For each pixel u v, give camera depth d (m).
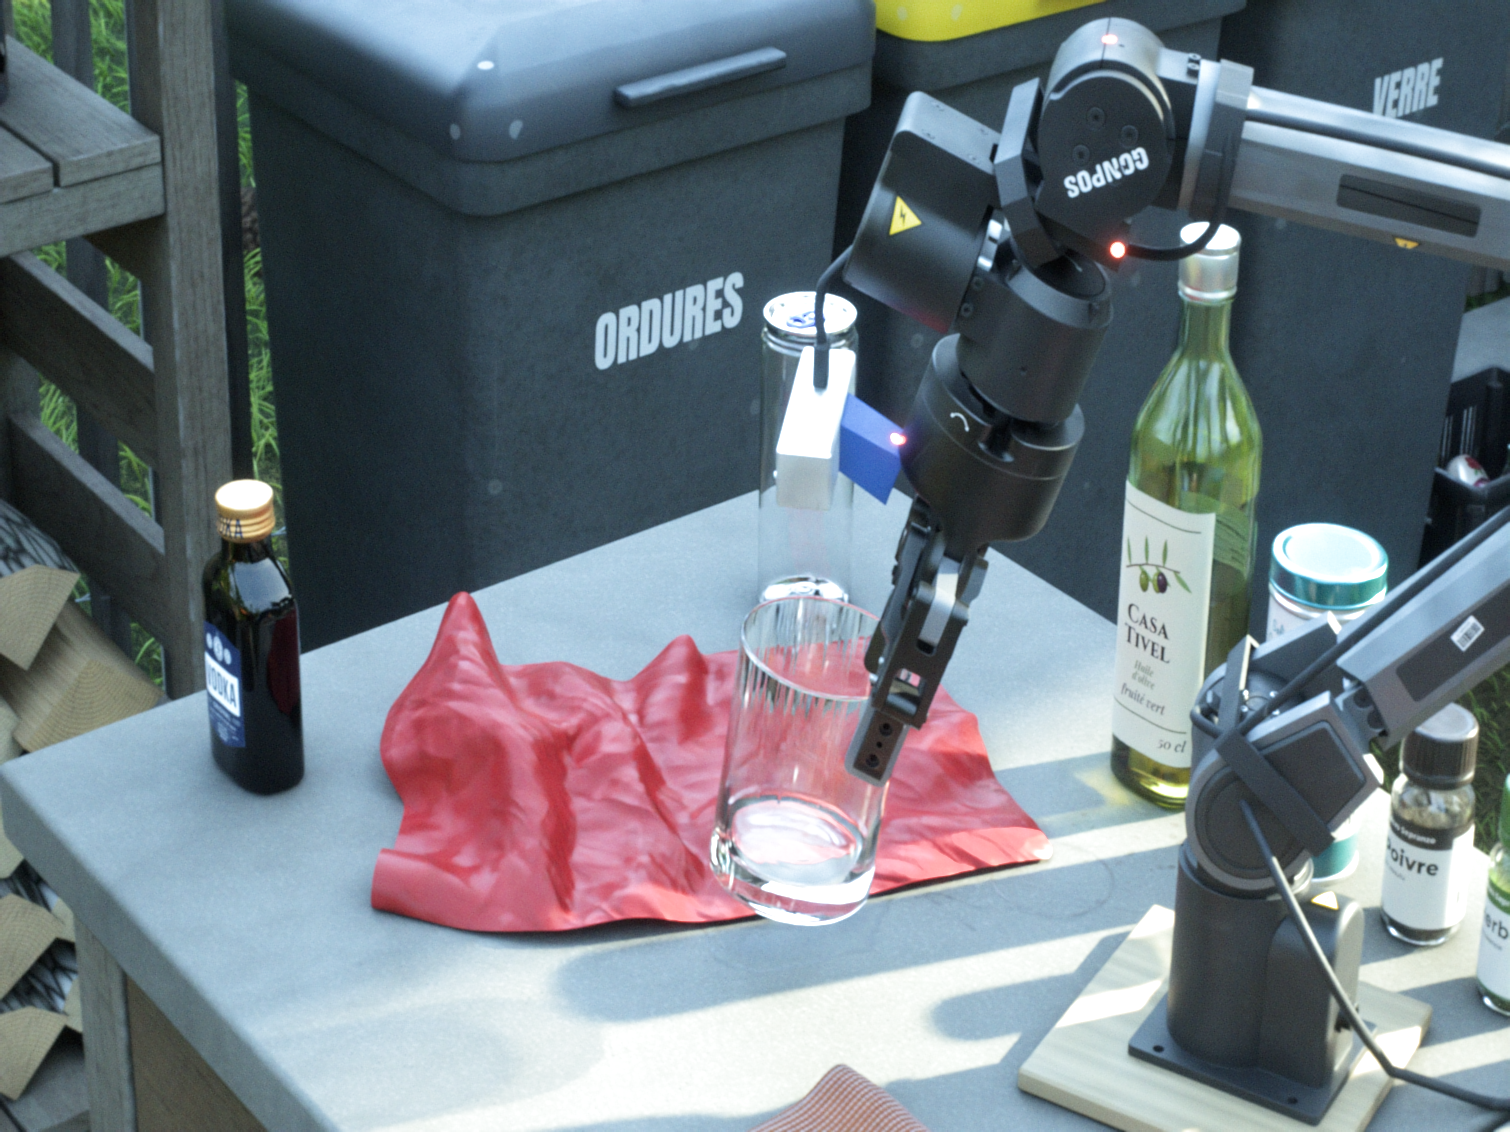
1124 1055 1.448
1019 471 1.343
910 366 3.063
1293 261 3.374
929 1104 1.435
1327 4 3.253
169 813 1.636
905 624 1.346
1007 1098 1.439
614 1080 1.446
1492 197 1.269
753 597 1.853
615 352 2.790
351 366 2.889
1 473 2.975
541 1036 1.474
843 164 3.048
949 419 1.345
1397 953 1.545
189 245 2.555
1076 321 1.320
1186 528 1.594
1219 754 1.357
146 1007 1.654
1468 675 1.348
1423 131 1.299
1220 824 1.375
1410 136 1.291
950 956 1.537
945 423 1.347
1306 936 1.345
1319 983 1.399
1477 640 1.341
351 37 2.715
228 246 3.222
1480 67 3.482
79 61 3.045
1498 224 1.273
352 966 1.520
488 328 2.692
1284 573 1.545
